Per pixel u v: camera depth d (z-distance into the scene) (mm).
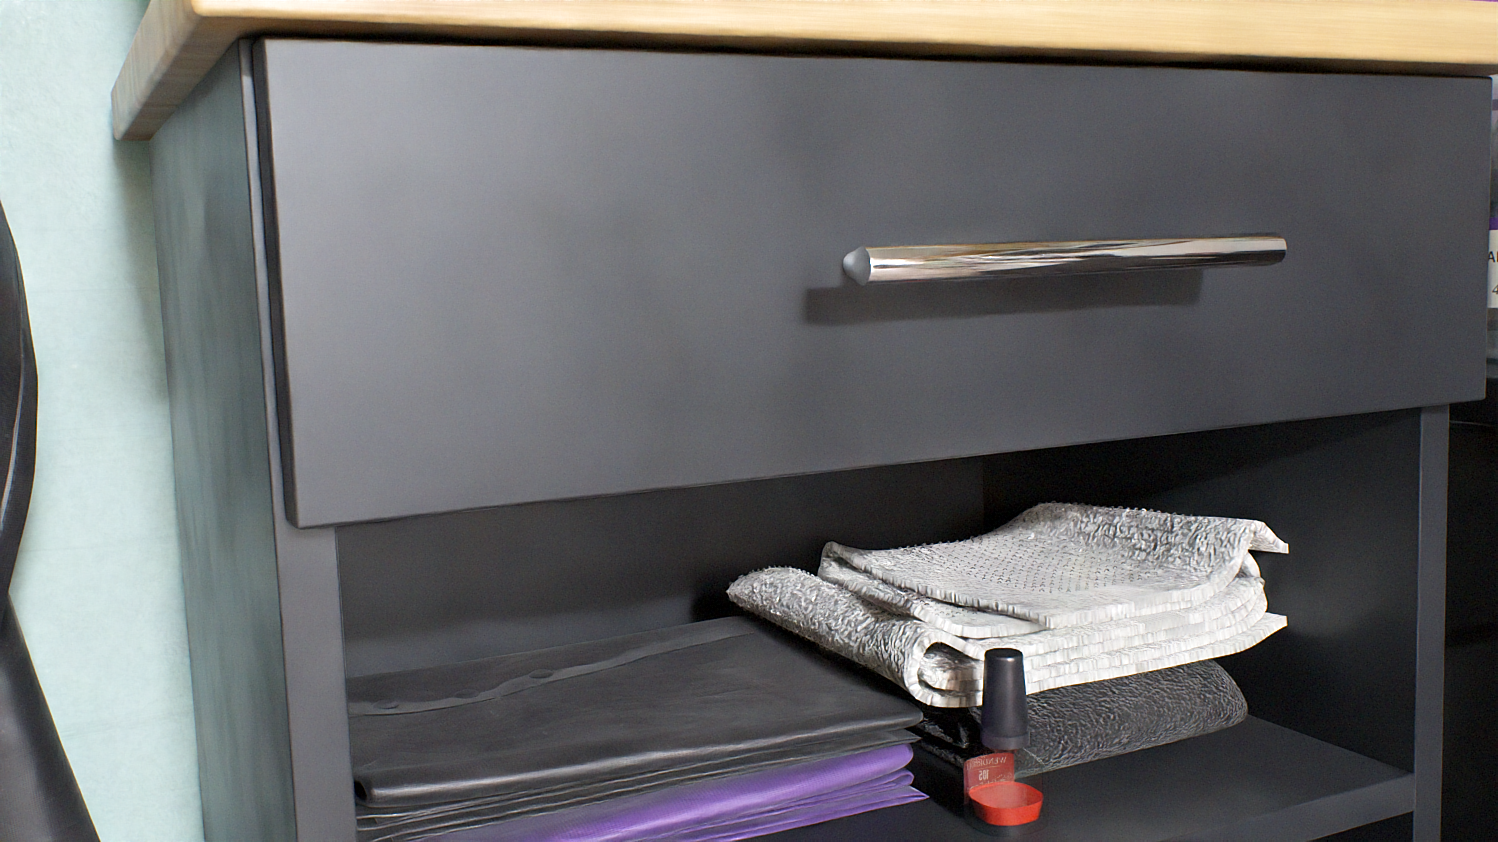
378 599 769
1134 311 533
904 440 493
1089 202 519
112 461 733
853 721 622
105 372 728
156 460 742
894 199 483
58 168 710
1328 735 696
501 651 801
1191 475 765
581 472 443
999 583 734
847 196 475
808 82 465
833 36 452
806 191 468
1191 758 681
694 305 454
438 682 701
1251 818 610
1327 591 689
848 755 630
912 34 464
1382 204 584
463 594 789
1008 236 505
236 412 480
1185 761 678
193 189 541
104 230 722
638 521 831
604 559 824
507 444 432
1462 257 608
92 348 724
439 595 783
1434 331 604
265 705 475
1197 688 700
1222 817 611
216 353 518
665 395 453
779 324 468
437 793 547
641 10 422
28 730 673
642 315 447
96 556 733
